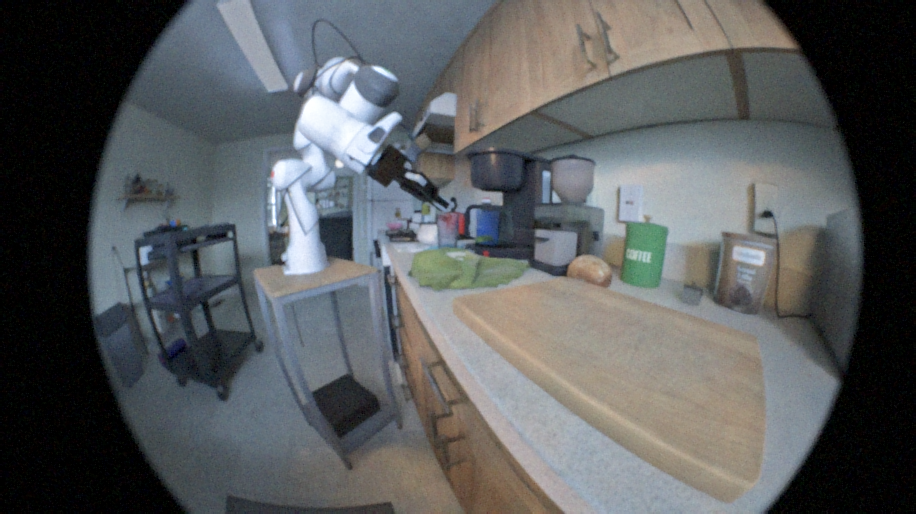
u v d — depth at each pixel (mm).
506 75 629
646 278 403
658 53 202
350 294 2722
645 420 87
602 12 251
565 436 108
